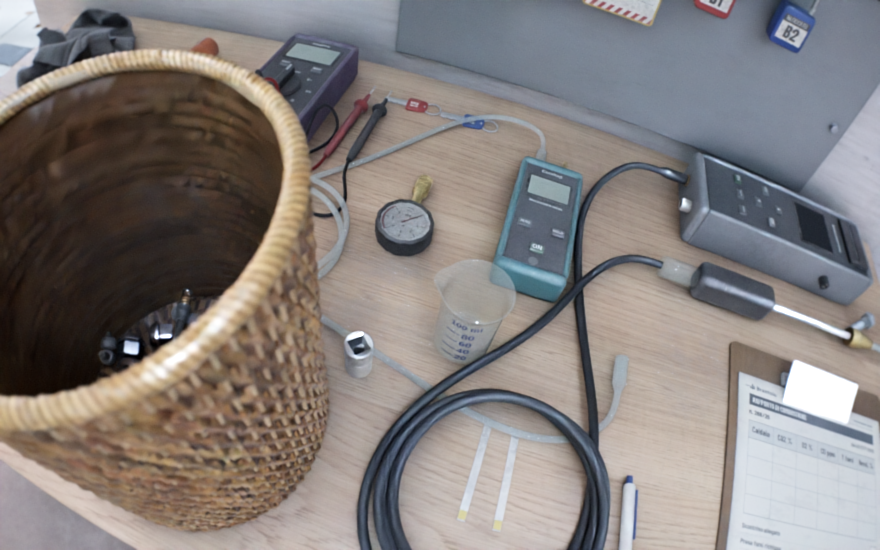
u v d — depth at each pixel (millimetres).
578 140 611
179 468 200
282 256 177
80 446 153
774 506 363
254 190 304
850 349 477
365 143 562
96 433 147
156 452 179
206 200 331
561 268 452
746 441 399
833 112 476
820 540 343
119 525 310
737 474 380
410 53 620
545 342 444
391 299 452
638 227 539
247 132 266
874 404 432
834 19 401
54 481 317
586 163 588
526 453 384
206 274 399
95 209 303
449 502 356
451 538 341
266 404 226
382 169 542
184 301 393
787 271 509
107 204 307
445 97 628
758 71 483
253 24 660
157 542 309
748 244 503
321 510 342
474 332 377
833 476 381
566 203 498
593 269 475
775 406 422
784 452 394
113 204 309
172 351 148
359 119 585
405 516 347
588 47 541
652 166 555
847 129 493
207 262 388
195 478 218
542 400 412
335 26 631
